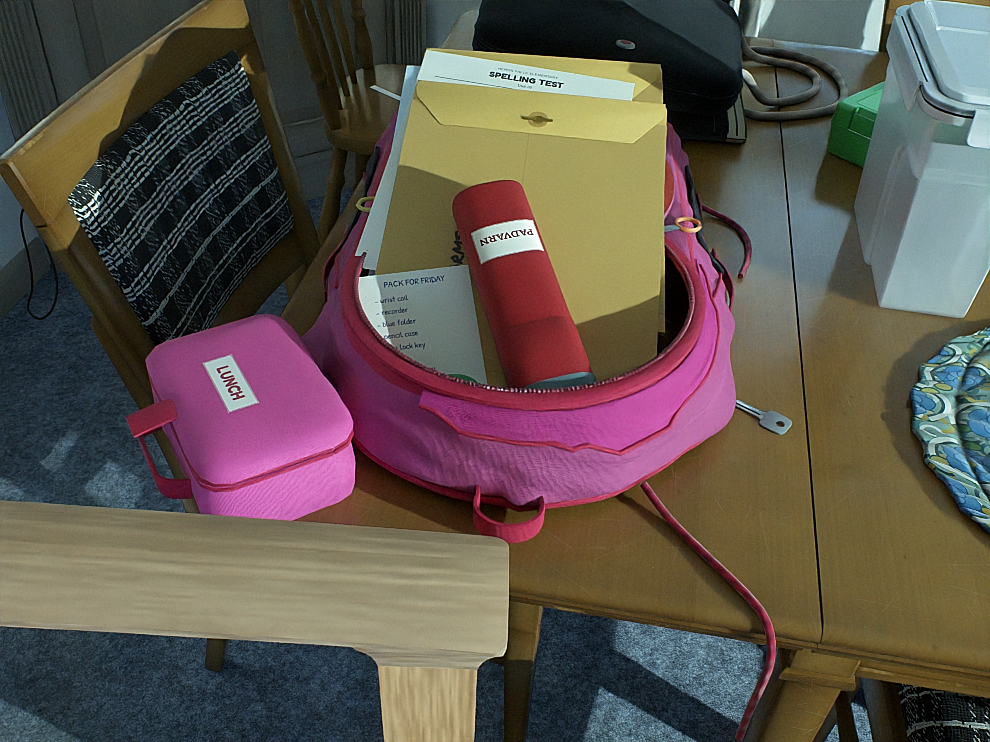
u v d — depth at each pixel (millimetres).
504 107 862
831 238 1016
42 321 2042
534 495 690
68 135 934
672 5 1200
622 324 761
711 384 748
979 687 723
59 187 908
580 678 1447
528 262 736
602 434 684
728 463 758
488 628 398
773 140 1182
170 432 696
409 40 2327
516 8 1141
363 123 1658
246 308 1245
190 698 1395
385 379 700
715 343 772
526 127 851
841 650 649
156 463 1745
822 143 1181
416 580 411
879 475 754
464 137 846
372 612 401
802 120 1228
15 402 1851
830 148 1154
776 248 996
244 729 1363
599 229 803
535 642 1113
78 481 1704
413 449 702
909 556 693
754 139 1182
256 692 1408
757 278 953
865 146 1115
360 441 731
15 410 1834
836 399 820
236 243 1192
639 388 689
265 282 1283
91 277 936
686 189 978
